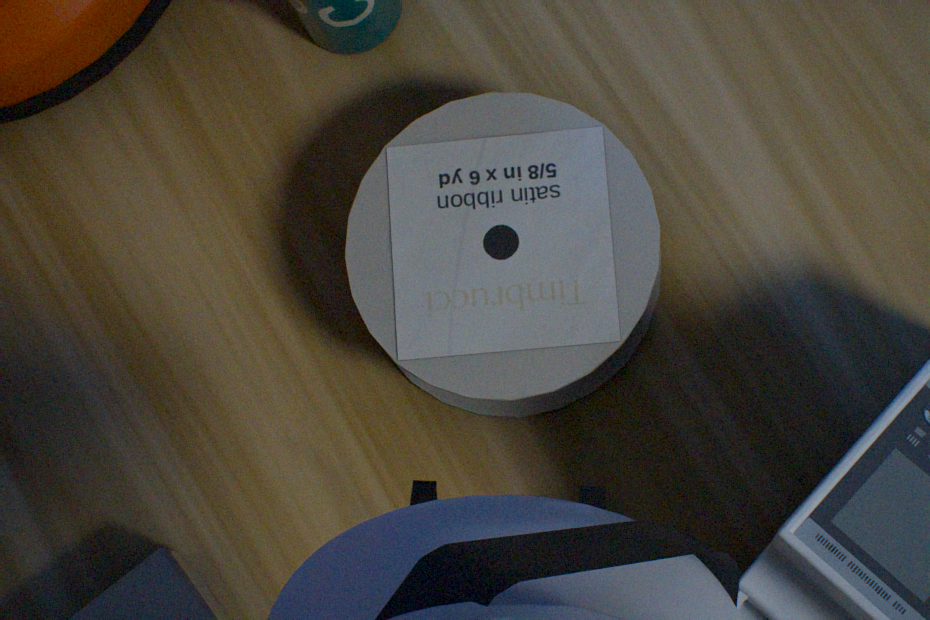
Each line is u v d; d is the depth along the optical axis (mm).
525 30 426
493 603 208
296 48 432
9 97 419
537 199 390
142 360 418
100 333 421
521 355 383
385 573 241
